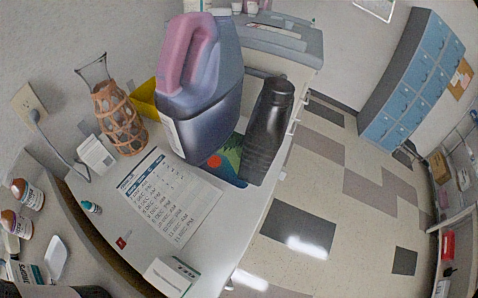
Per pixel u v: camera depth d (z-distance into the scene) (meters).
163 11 0.451
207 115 0.258
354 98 1.688
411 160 1.440
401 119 1.086
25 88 0.139
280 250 0.944
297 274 0.830
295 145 1.488
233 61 0.257
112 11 0.283
